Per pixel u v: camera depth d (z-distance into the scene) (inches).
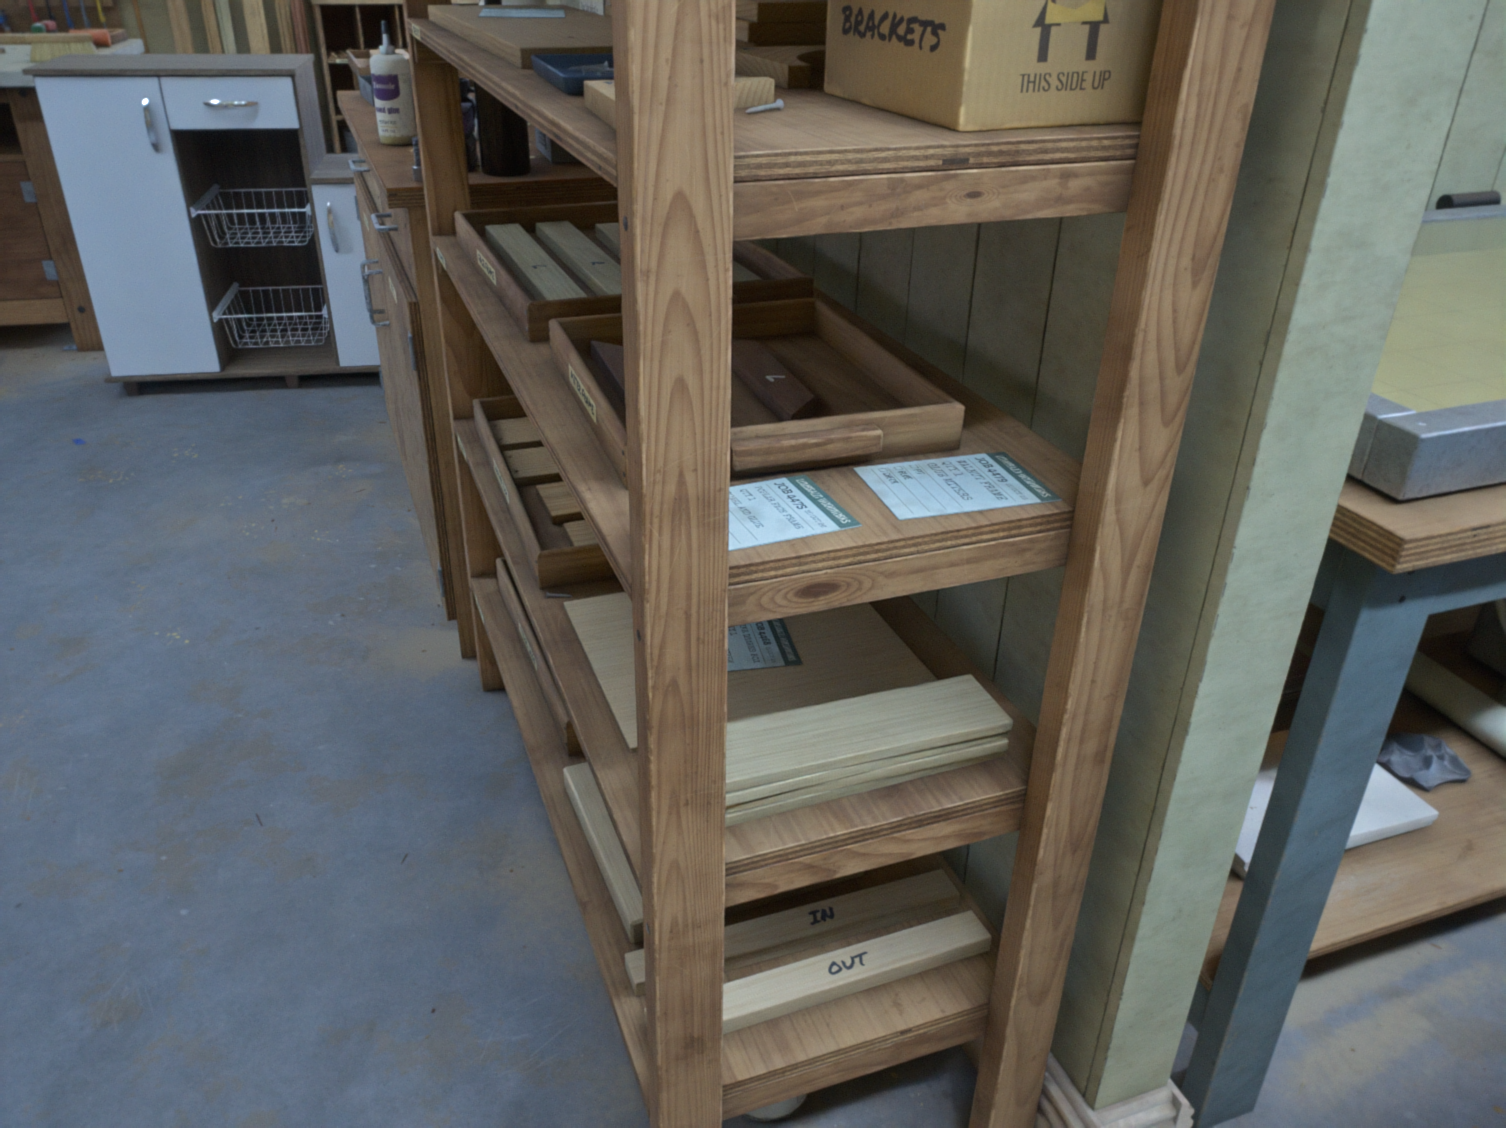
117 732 81.45
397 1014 60.97
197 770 77.98
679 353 29.47
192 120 124.36
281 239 136.09
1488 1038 60.80
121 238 128.64
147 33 239.93
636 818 42.47
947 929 52.52
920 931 52.38
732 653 51.60
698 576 32.82
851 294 60.39
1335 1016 61.84
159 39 241.11
